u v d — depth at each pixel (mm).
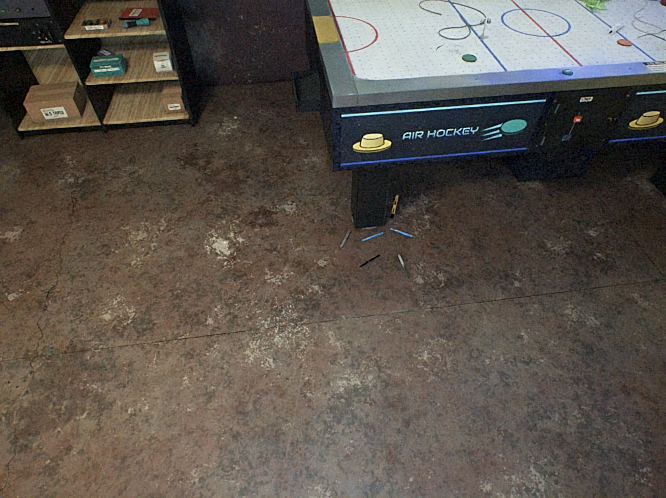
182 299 1975
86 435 1584
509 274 2082
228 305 1956
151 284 2029
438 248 2187
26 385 1706
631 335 1869
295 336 1855
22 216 2315
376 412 1646
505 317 1924
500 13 2194
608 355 1807
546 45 1961
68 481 1485
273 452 1550
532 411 1652
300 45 3083
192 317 1913
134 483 1482
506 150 1949
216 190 2460
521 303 1973
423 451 1556
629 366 1775
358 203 2125
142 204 2381
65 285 2022
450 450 1558
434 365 1772
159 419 1623
